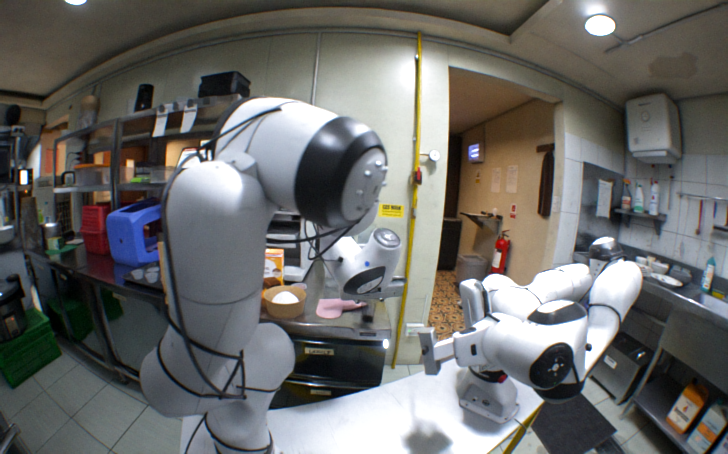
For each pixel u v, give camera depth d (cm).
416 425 53.6
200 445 38.7
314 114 20.7
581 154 136.5
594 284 37.3
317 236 32.5
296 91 135.7
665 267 77.8
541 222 184.4
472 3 98.9
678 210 78.0
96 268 85.5
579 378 24.5
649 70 61.3
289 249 128.8
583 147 135.4
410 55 130.5
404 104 136.2
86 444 43.6
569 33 78.2
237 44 129.6
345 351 80.2
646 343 93.4
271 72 133.6
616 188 139.1
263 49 130.7
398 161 141.9
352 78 134.0
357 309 87.7
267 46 130.3
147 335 88.6
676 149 68.3
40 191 102.8
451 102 244.2
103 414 67.3
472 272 274.0
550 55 107.1
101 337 87.4
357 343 80.5
